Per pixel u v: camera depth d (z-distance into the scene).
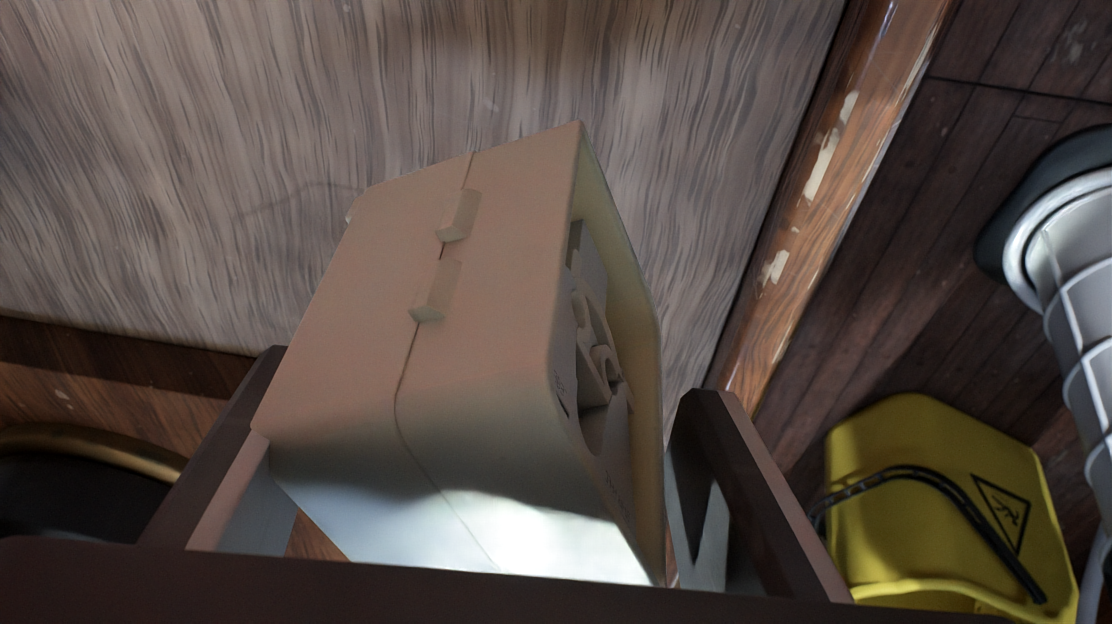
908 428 1.600
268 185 0.244
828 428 1.806
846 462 1.690
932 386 1.637
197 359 0.316
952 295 1.438
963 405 1.667
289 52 0.206
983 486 1.565
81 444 0.336
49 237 0.281
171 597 0.065
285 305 0.289
